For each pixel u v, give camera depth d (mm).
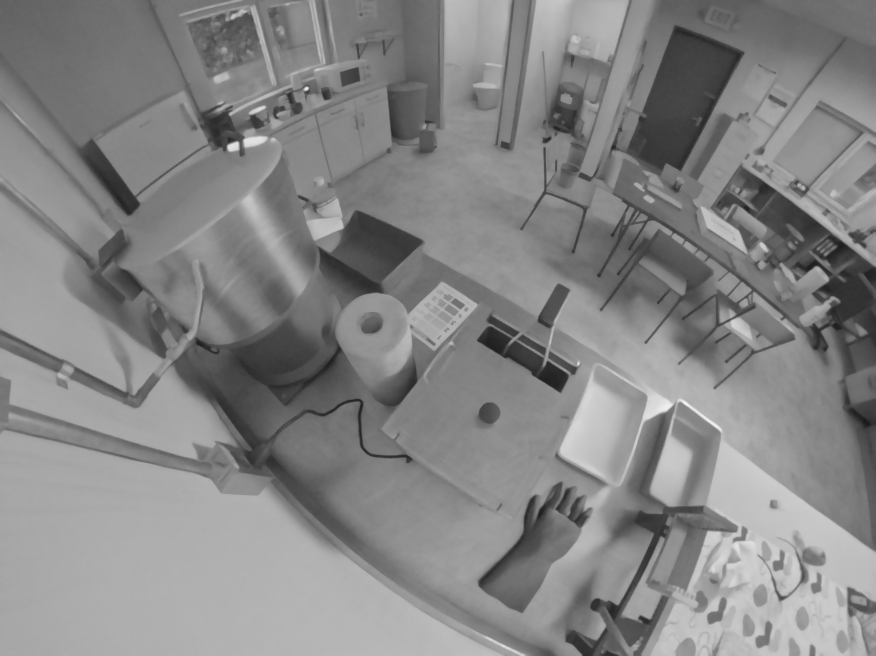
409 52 2621
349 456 621
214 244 311
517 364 569
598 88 2976
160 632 83
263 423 652
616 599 414
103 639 55
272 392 683
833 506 893
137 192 1071
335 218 580
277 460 607
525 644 373
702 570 405
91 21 547
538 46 2212
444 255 2147
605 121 2125
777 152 1805
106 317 338
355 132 2423
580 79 3030
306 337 632
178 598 116
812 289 922
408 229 2302
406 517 553
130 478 174
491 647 335
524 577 455
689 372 1631
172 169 1201
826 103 1105
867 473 910
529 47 1997
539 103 3139
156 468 225
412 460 620
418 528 541
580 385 482
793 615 269
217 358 743
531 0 1516
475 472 409
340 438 642
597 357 742
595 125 2227
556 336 777
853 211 1434
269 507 400
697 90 2128
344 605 273
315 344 676
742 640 274
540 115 3405
